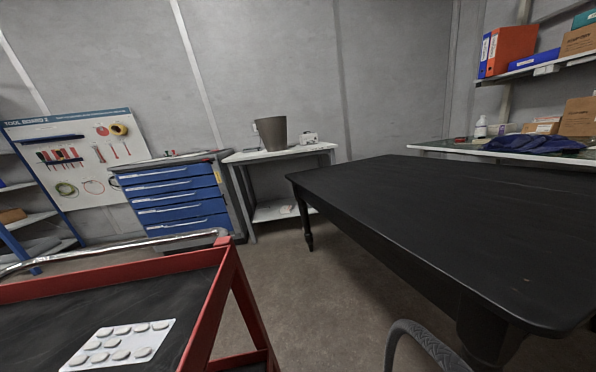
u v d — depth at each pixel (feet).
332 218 2.822
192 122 6.029
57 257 1.218
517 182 2.293
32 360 0.687
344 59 6.014
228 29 5.380
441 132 7.264
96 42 5.098
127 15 5.004
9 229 5.065
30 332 0.803
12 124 5.308
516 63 4.121
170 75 5.552
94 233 6.773
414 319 2.953
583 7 3.703
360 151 7.084
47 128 5.445
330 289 3.692
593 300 0.882
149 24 5.121
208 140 6.265
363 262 4.292
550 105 4.421
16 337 0.788
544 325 0.808
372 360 2.513
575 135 3.561
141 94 5.610
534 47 4.263
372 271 4.002
